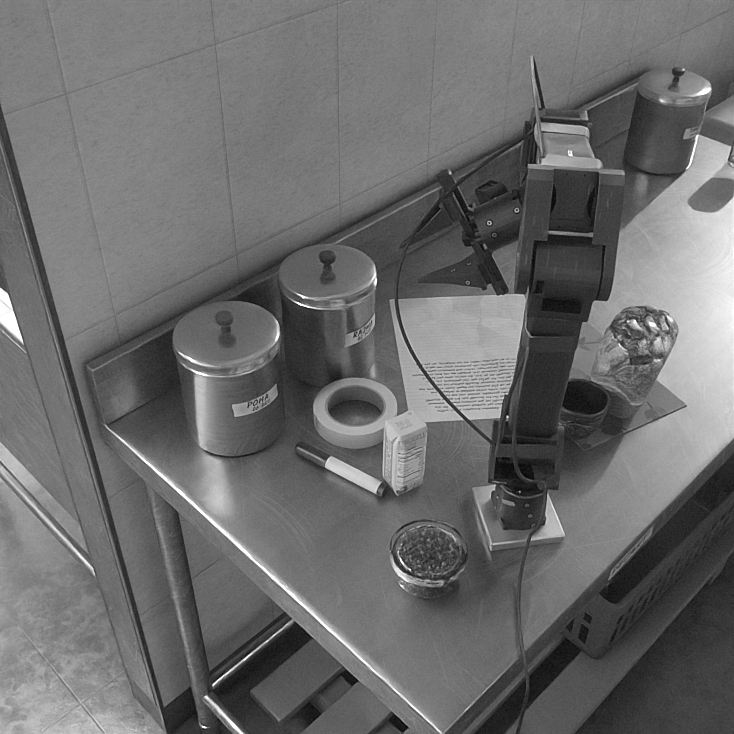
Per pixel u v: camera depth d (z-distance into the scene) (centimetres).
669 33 187.6
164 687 168.7
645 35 180.8
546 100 166.1
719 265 151.5
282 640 193.7
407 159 144.9
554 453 100.5
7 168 97.4
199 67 107.7
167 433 120.5
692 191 169.8
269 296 132.5
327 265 120.6
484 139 157.8
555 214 82.9
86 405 120.7
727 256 153.5
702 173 175.1
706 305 143.0
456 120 149.3
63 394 120.6
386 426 107.6
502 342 135.3
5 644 193.1
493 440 102.7
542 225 81.0
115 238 110.9
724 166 177.2
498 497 106.0
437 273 111.7
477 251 109.4
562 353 89.2
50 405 127.6
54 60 94.3
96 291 112.8
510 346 134.5
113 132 103.5
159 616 156.5
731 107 197.2
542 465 103.0
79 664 189.7
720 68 214.1
